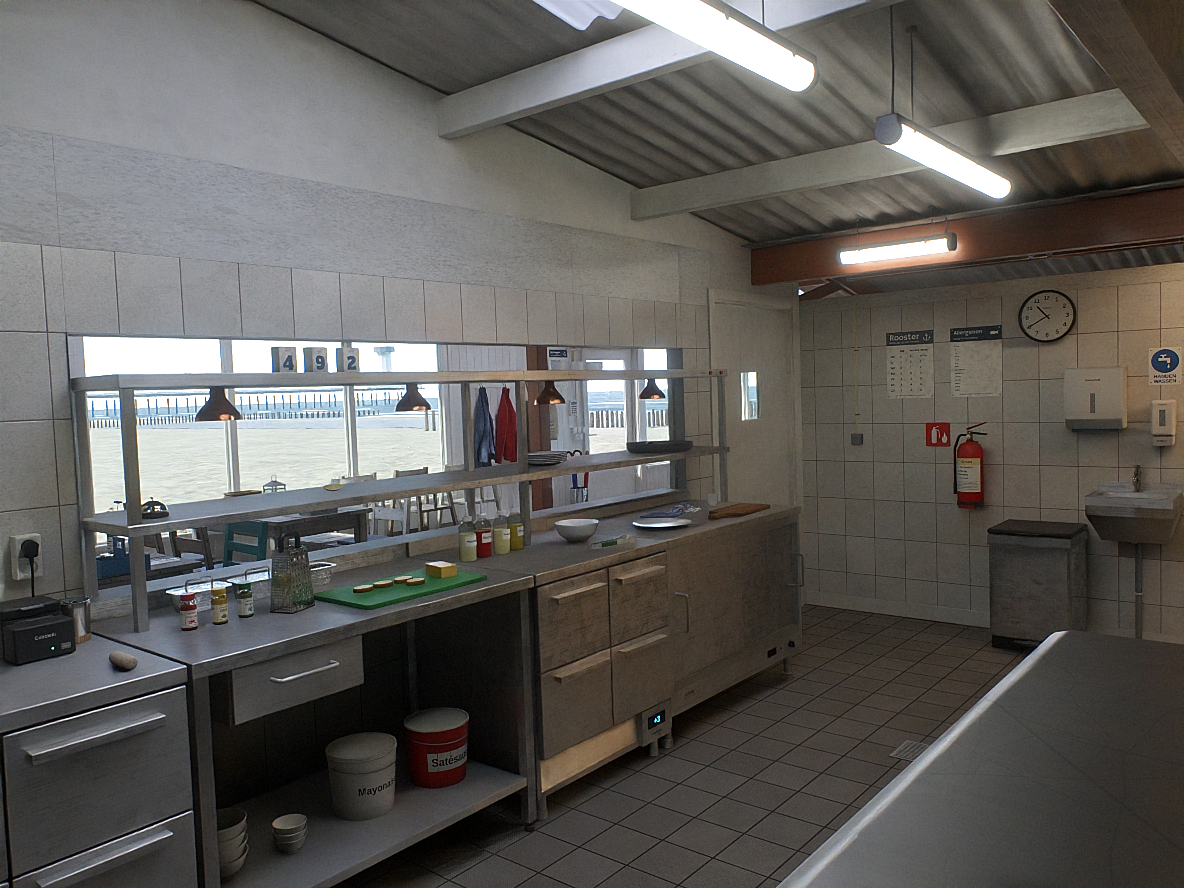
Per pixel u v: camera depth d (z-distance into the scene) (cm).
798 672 481.7
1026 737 14.0
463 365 880.1
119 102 276.1
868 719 411.3
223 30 301.4
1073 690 16.1
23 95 256.2
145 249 282.5
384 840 273.7
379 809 289.1
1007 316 536.0
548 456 402.8
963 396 554.8
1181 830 11.1
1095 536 514.1
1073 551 488.4
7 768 190.4
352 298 341.0
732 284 552.8
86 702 202.2
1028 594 498.4
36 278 258.8
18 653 224.4
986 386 545.9
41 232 260.0
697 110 380.3
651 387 471.9
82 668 220.5
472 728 340.6
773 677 475.0
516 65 342.4
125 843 209.0
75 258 266.7
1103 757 13.2
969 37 305.0
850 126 383.5
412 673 354.3
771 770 360.6
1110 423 495.6
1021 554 499.3
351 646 257.5
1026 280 528.4
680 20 193.6
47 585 261.7
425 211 368.1
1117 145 391.6
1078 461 517.1
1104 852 10.6
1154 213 431.3
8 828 191.0
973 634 541.4
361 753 288.7
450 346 867.2
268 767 315.9
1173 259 829.4
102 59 272.3
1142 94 156.4
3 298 252.5
